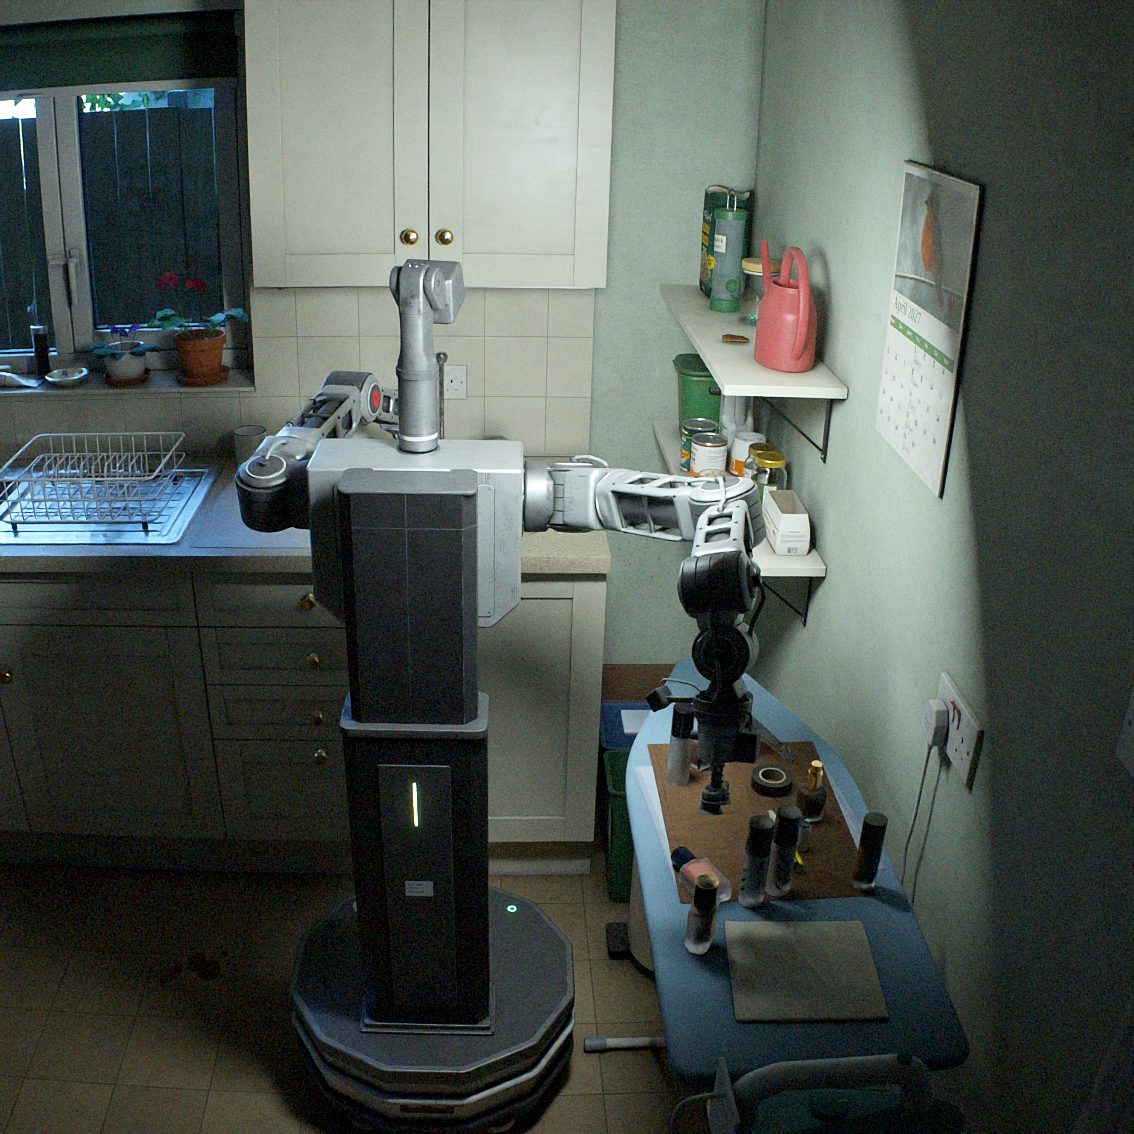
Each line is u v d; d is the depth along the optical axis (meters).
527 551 2.460
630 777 1.793
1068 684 1.211
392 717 1.828
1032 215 1.275
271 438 1.946
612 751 2.821
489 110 2.349
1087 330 1.159
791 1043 1.305
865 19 1.841
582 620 2.550
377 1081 2.056
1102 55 1.080
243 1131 2.152
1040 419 1.279
